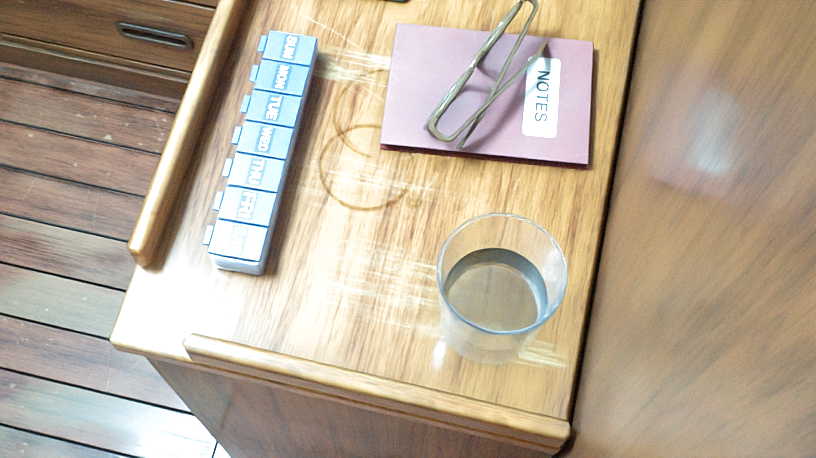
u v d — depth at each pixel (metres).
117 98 1.566
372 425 0.735
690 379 0.350
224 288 0.678
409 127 0.716
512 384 0.652
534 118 0.720
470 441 0.705
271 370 0.628
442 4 0.771
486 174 0.713
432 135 0.714
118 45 1.468
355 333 0.665
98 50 1.496
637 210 0.570
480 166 0.715
